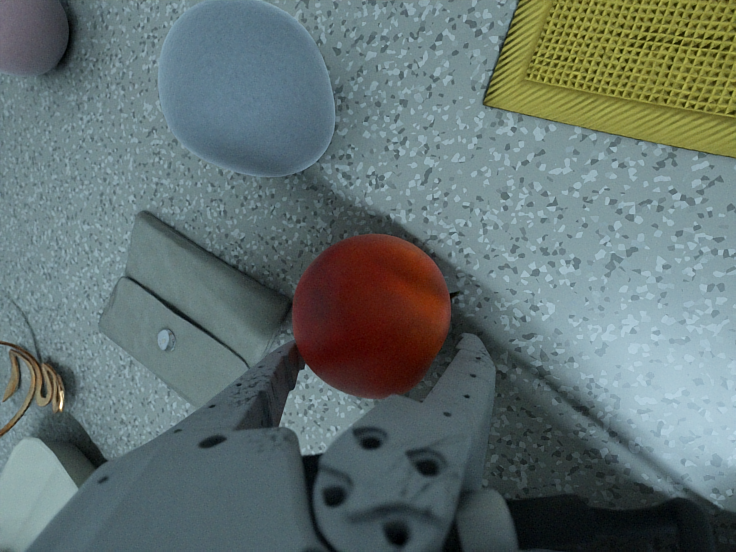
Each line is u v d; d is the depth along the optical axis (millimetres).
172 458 51
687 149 105
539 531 55
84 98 199
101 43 190
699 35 101
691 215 106
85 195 205
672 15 103
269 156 112
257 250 164
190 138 103
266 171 121
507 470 131
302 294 98
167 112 104
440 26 127
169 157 179
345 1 139
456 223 131
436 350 99
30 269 230
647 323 112
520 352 126
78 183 206
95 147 199
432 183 133
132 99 185
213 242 173
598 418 119
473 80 125
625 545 119
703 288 106
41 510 239
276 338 164
